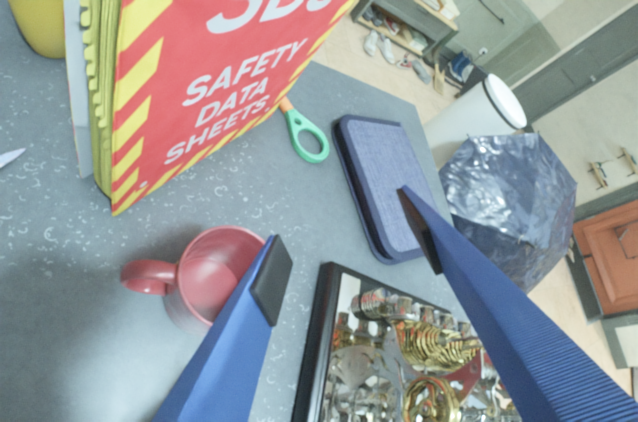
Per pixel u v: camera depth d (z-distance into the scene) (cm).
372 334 35.2
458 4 279.6
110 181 25.6
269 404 29.1
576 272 302.3
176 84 18.9
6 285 21.6
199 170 36.0
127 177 24.1
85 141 24.3
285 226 39.2
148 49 14.2
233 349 5.8
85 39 14.4
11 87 27.5
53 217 25.7
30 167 26.0
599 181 317.5
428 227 6.5
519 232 135.8
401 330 29.4
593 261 324.5
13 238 23.2
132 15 11.6
